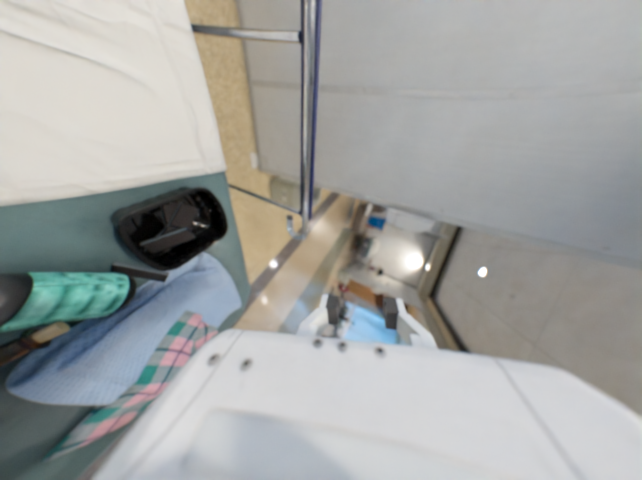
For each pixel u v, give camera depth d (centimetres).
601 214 81.0
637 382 175.7
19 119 27.1
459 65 78.5
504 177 87.5
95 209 34.3
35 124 27.9
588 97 70.1
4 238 29.1
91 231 34.8
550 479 6.5
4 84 26.0
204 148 45.6
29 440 39.9
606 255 85.9
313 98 39.7
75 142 30.5
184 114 40.3
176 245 44.1
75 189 31.8
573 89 70.4
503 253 382.3
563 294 244.9
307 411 8.1
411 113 92.0
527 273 306.7
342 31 90.9
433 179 100.5
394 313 13.4
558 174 80.4
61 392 37.2
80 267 35.3
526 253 324.3
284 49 106.2
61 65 28.2
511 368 9.1
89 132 31.2
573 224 85.4
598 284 217.5
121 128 33.6
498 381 8.6
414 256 743.6
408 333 12.6
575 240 87.5
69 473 47.9
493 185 90.5
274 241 212.7
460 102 82.8
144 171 37.6
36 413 38.9
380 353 9.8
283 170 145.8
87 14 29.0
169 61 36.3
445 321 488.0
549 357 236.1
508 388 8.4
